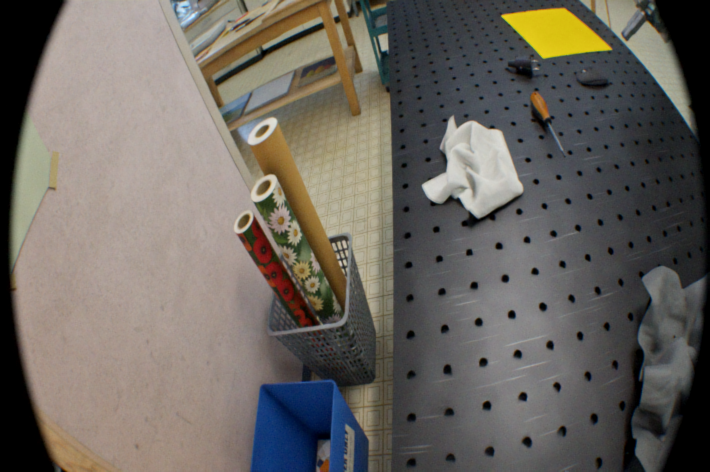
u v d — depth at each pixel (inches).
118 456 16.27
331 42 75.07
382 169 72.50
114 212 20.34
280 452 35.16
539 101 23.25
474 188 22.28
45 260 12.99
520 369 15.03
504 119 25.30
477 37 34.67
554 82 26.01
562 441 12.13
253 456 30.43
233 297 35.85
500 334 16.47
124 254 21.11
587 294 15.37
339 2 87.52
